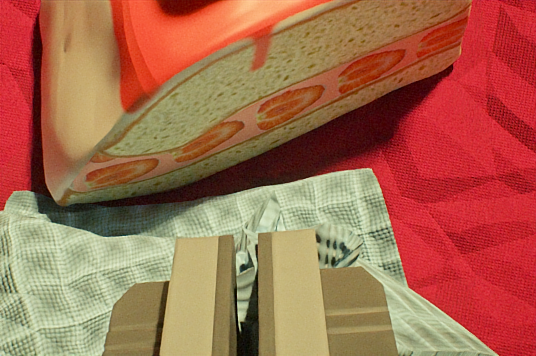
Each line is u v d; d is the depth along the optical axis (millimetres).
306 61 272
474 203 305
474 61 317
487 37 319
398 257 290
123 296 139
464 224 303
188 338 121
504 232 302
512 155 309
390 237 290
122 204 306
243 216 290
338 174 295
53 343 263
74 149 274
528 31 320
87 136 269
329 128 312
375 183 293
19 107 315
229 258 137
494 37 319
